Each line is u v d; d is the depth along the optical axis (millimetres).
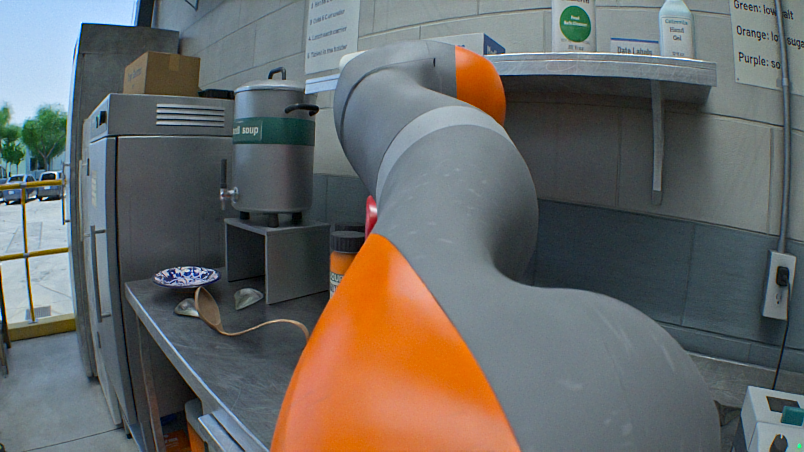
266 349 871
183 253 1416
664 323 790
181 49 2449
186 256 1427
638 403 119
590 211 900
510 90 988
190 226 1431
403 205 239
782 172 577
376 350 150
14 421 1376
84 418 1722
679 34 559
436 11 1131
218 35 2036
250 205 1139
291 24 1576
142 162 1239
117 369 1242
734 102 645
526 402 122
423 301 164
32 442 1325
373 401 134
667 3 572
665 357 137
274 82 1113
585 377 126
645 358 133
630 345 138
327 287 1315
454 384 131
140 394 1279
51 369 2033
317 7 1464
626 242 846
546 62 667
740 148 647
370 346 152
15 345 2100
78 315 2003
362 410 133
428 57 459
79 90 1873
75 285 1981
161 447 1237
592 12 692
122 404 1282
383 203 299
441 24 1124
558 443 112
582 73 627
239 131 1132
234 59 1905
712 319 710
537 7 937
